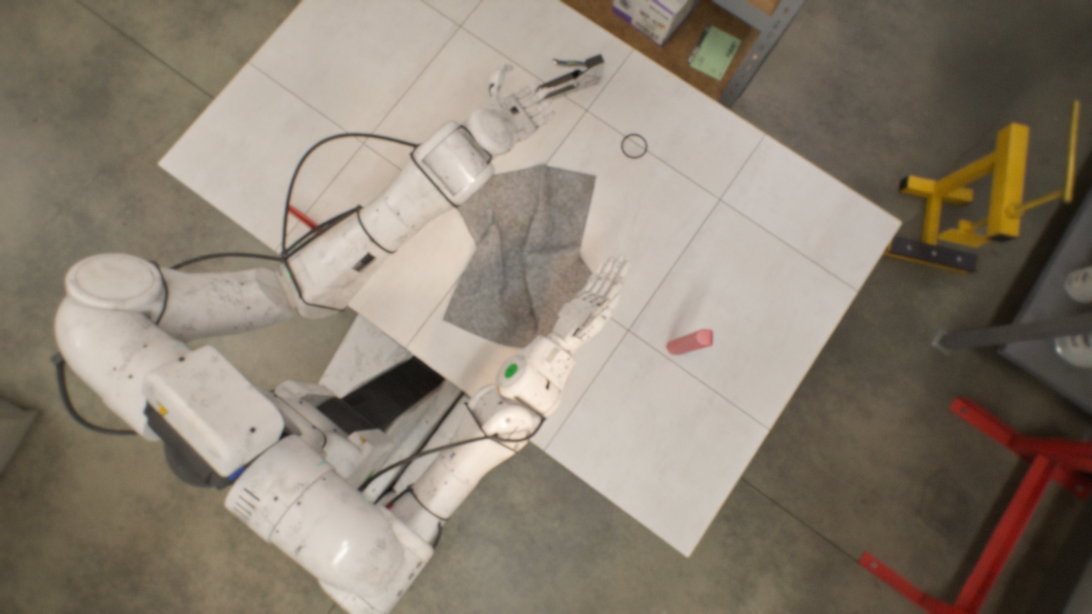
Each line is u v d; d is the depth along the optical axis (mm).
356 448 883
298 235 1146
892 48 2056
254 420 539
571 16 1231
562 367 864
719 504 1062
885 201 1959
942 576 1755
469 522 1776
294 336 1871
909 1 2089
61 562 1751
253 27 2059
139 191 1953
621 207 1159
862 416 1836
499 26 1226
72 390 1838
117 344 601
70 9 2068
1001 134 1660
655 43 1505
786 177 1171
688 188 1166
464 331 1115
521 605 1736
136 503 1781
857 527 1778
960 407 1836
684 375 1102
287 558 1756
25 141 1981
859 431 1828
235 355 1860
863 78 2036
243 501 571
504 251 1138
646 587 1746
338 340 1870
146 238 1925
